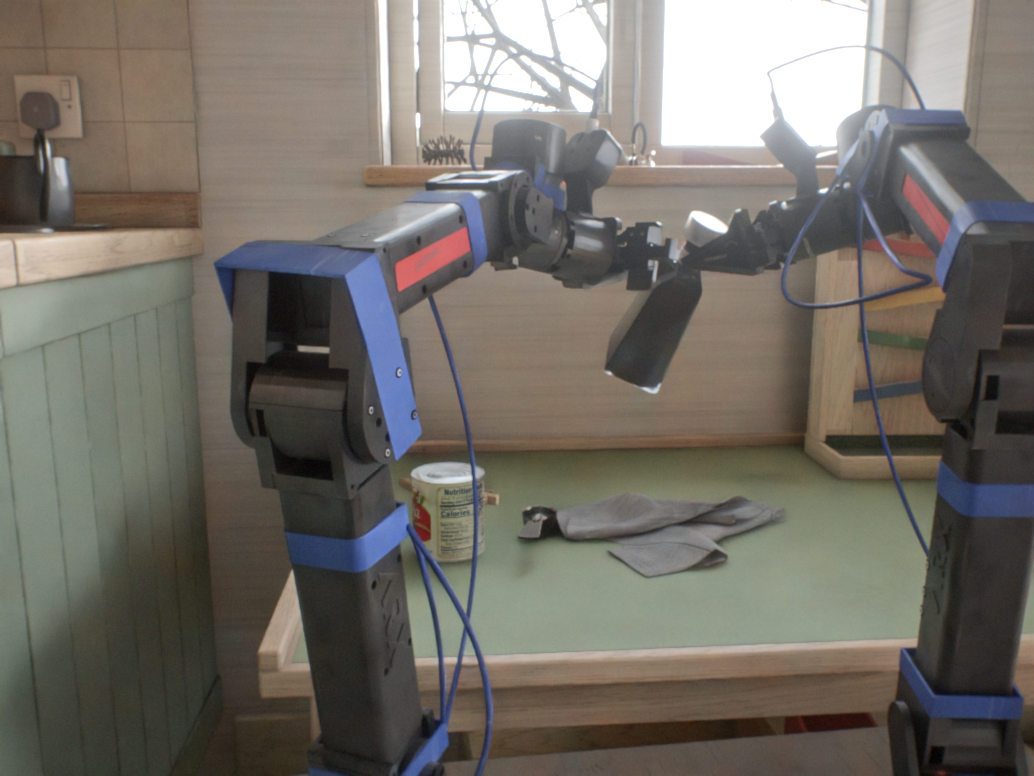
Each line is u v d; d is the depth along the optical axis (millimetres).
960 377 550
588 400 1442
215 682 1448
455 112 1554
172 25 1278
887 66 1576
